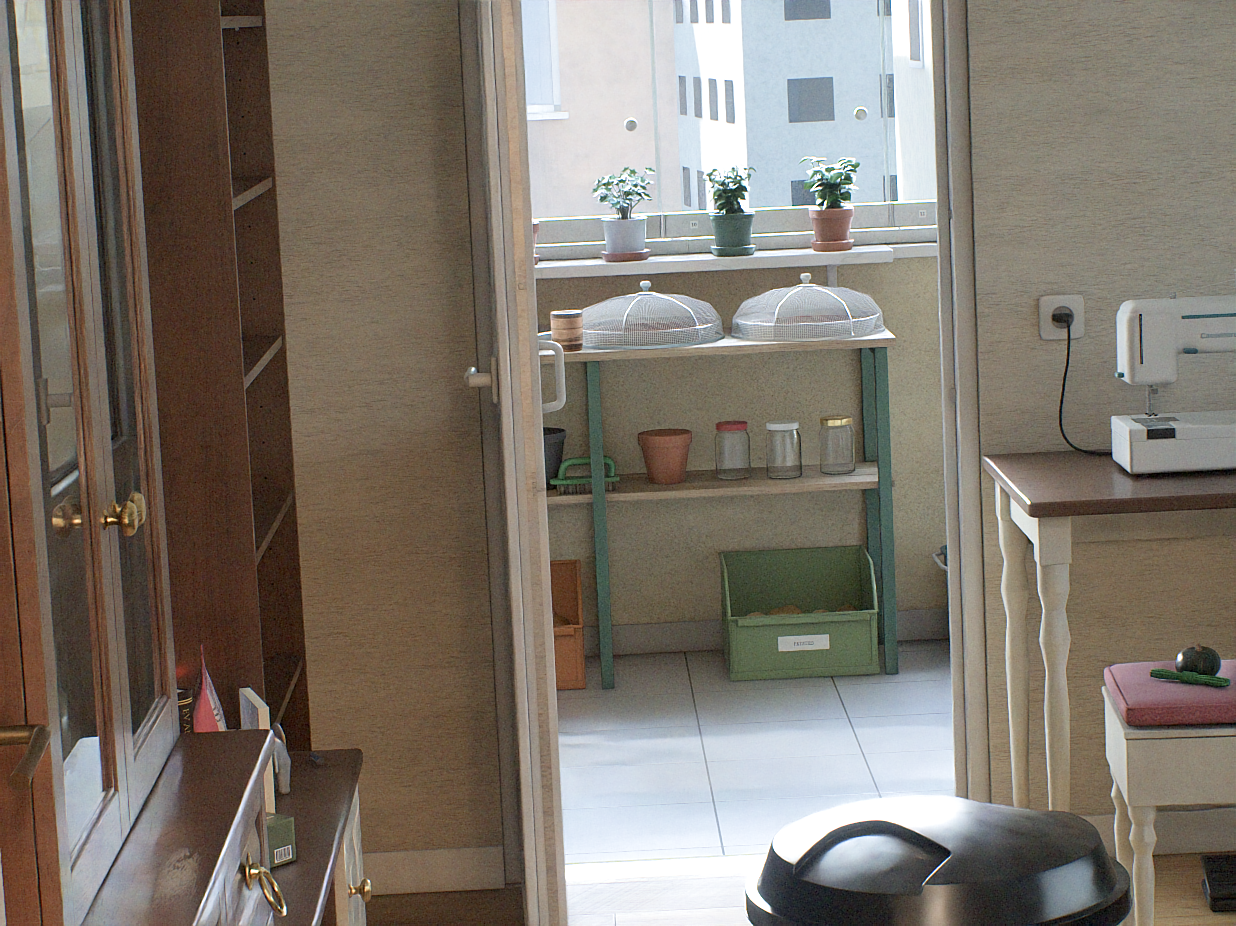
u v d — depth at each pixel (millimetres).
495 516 5582
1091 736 5644
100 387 3003
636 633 7628
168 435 4752
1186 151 5494
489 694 5608
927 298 7532
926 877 3518
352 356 5514
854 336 7170
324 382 5520
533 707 4791
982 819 3633
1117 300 5530
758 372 7550
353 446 5538
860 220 7557
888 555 7231
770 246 7556
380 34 5434
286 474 5494
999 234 5508
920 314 7538
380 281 5496
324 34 5431
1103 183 5499
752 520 7602
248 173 5416
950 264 5581
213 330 4731
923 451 7586
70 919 2688
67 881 2682
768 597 7569
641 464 7576
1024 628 5538
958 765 5714
